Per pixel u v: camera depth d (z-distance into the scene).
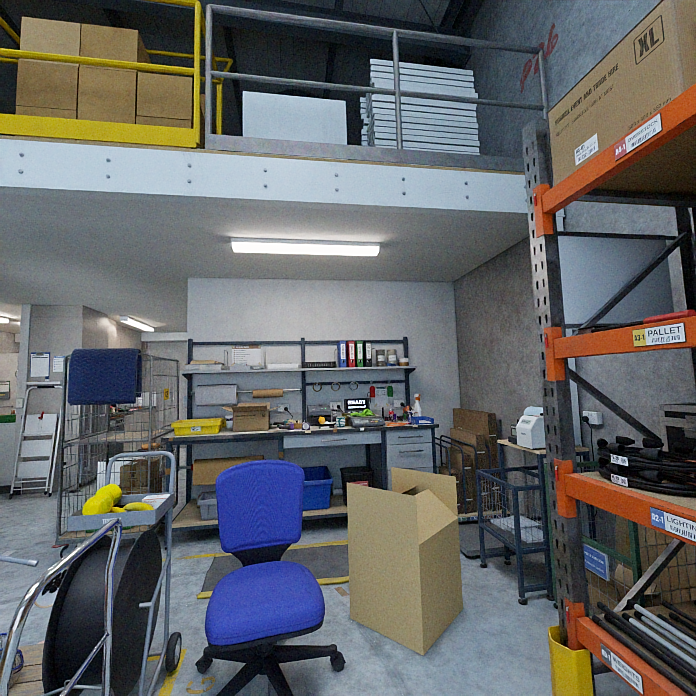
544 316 1.556
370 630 1.970
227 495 1.850
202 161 2.268
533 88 2.976
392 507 1.933
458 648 1.821
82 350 2.923
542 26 2.865
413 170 2.495
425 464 3.405
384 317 4.243
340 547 2.935
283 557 2.792
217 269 3.691
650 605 1.804
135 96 2.638
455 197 2.527
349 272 3.923
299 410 3.988
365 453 4.060
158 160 2.226
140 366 3.055
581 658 1.376
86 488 4.927
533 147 1.673
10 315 5.658
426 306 4.339
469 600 2.210
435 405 4.242
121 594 1.398
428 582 1.866
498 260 3.494
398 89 2.556
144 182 2.200
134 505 1.699
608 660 1.263
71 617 1.345
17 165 2.095
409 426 3.386
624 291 1.645
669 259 1.944
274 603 1.455
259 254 3.296
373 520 2.006
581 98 1.394
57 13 3.976
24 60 2.538
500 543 2.794
